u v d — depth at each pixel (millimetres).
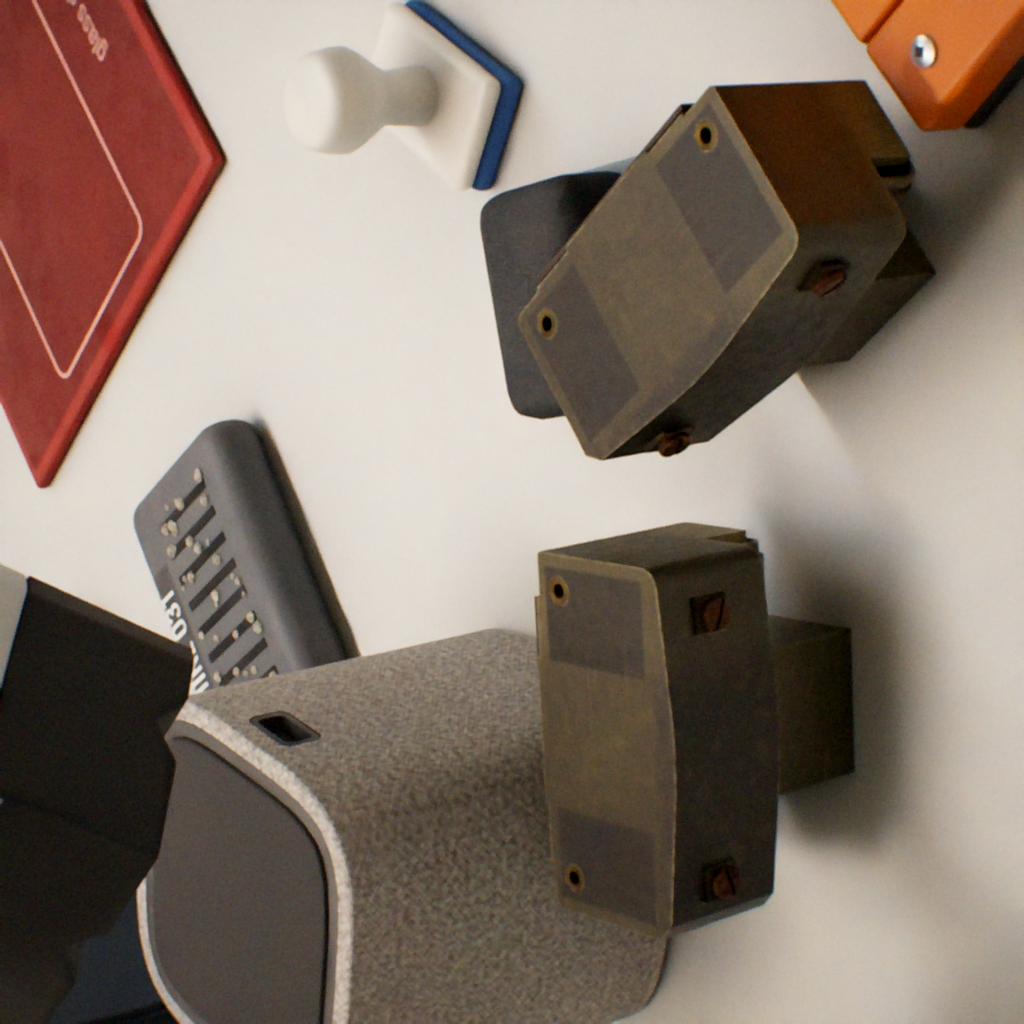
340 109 588
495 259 566
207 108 718
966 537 510
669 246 480
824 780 541
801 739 535
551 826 538
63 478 823
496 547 639
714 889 513
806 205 457
